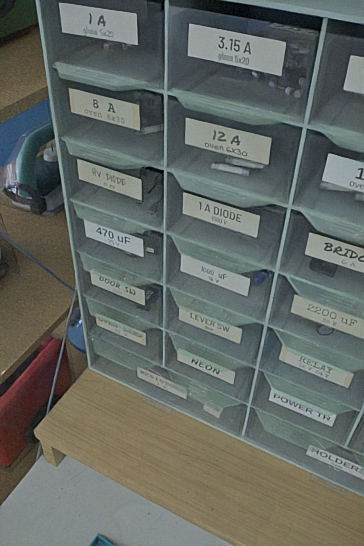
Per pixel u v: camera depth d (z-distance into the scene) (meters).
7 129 2.405
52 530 0.604
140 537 0.602
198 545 0.596
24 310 0.783
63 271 0.853
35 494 0.637
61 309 0.786
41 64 0.631
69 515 0.619
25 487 0.644
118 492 0.643
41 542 0.593
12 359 0.711
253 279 0.509
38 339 0.743
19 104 0.552
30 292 0.813
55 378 0.813
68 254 0.886
